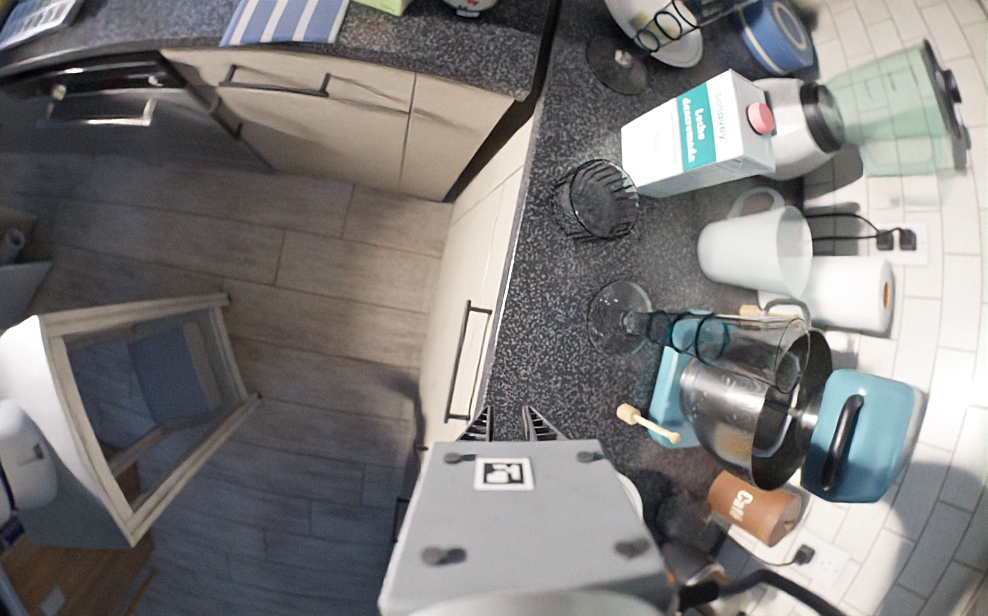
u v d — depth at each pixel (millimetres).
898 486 286
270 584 1173
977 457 161
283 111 546
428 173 850
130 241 923
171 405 824
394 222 1212
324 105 521
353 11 316
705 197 472
